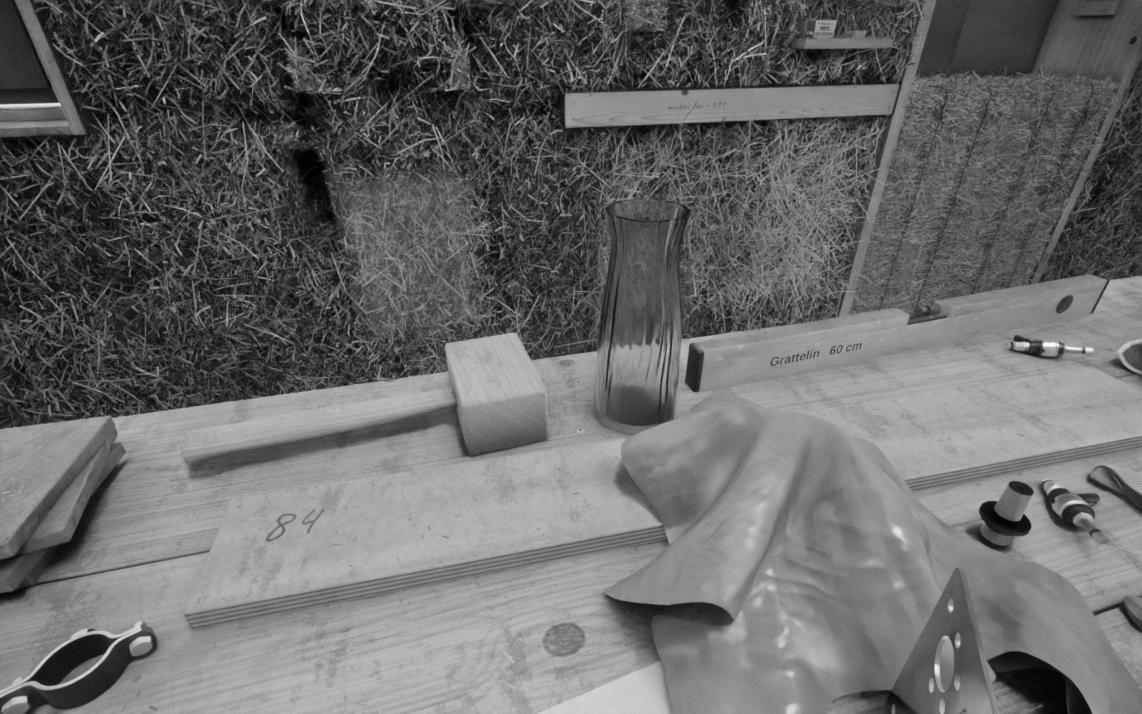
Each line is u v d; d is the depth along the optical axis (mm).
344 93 1437
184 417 538
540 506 411
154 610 358
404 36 1383
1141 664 325
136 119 1390
